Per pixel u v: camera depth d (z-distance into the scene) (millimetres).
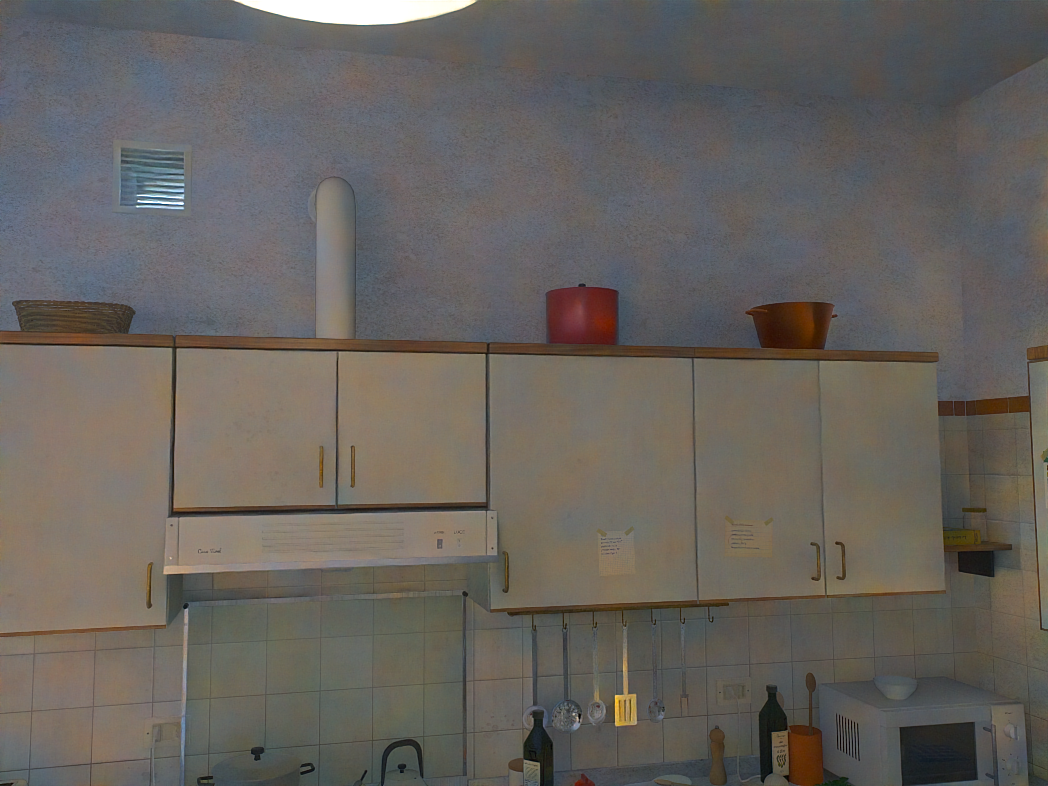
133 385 2394
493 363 2615
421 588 2858
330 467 2492
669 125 3156
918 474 2902
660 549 2691
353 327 2641
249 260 2808
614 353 2689
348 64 2918
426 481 2549
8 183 2670
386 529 2379
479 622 2892
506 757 2882
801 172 3259
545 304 3012
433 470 2555
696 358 2759
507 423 2612
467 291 2955
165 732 2658
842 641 3171
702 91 3193
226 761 2561
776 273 3211
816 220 3260
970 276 3333
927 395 2928
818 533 2809
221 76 2827
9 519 2308
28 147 2689
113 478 2368
